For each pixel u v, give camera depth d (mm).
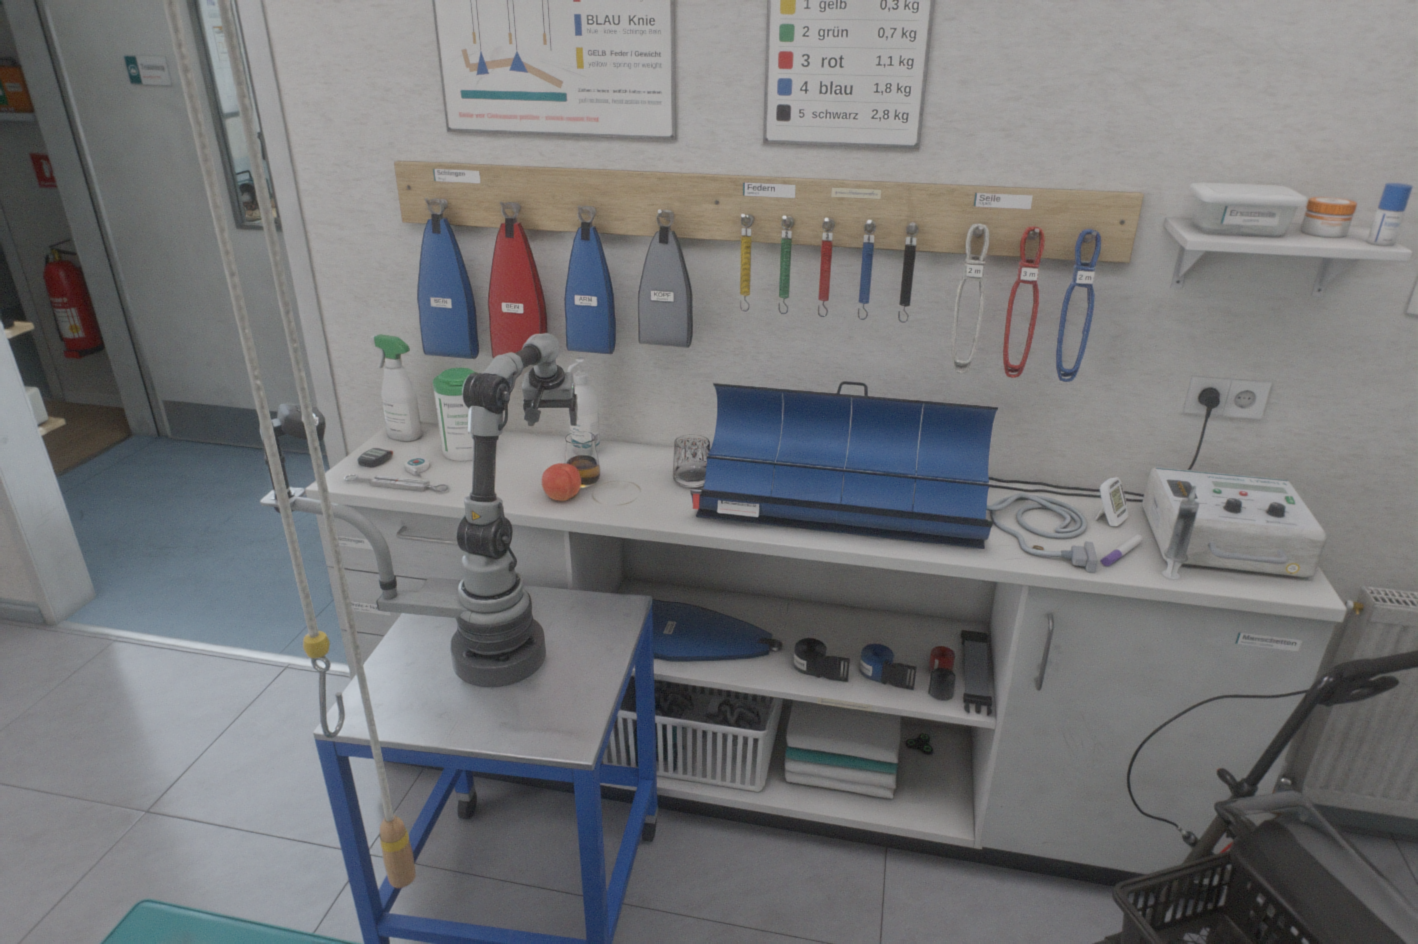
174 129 3660
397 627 1922
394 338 2232
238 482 3989
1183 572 1823
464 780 2312
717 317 2145
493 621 1720
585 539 2144
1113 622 1845
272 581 3325
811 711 2325
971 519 1838
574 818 2382
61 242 4220
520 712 1698
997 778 2076
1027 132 1841
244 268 3869
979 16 1771
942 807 2257
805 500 1899
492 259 2119
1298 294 1868
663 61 1916
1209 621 1801
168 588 3283
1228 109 1753
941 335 2055
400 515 2102
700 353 2193
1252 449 2022
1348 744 2176
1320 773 2226
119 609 3170
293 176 2202
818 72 1864
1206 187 1735
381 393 2299
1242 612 1778
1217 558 1810
